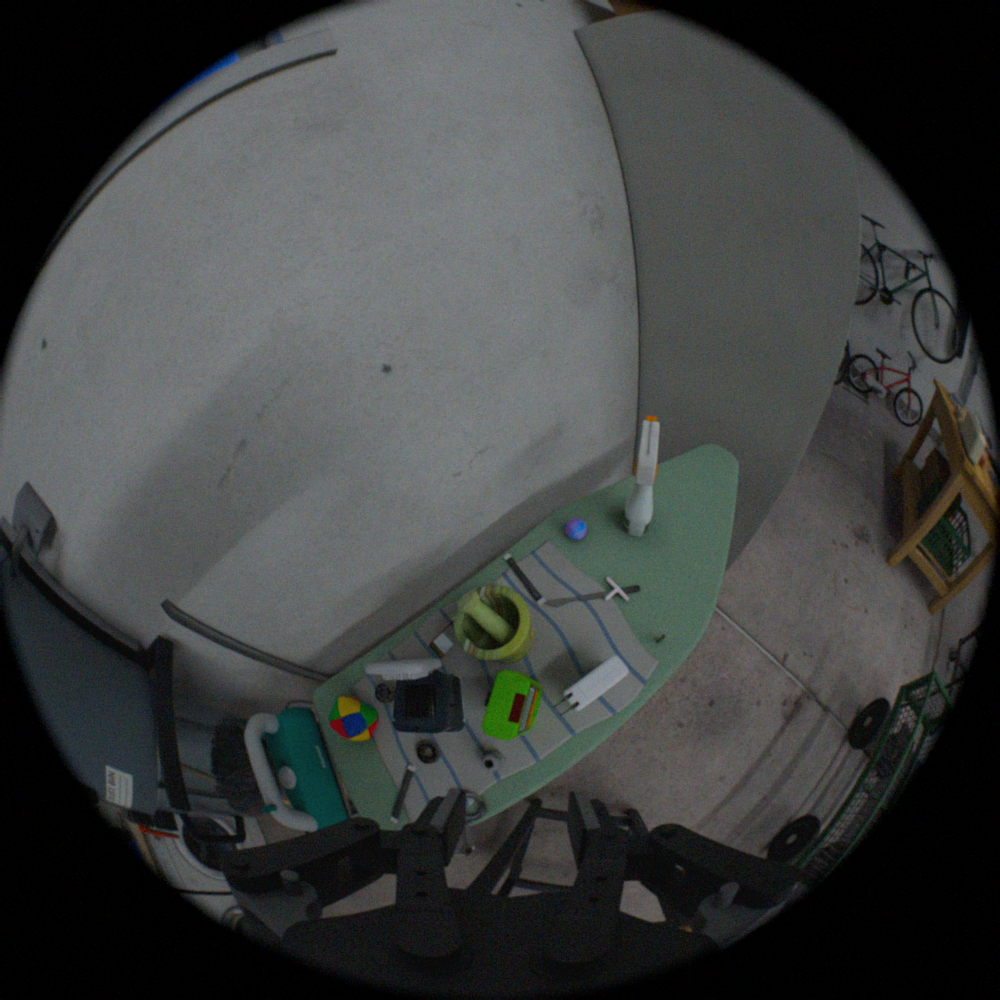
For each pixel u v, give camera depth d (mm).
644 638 366
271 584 416
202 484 279
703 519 448
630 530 463
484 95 171
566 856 557
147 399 185
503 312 413
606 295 500
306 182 173
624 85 154
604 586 435
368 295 299
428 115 174
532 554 507
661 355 599
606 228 407
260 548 376
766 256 256
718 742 686
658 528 467
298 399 317
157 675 223
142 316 136
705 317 442
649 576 422
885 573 639
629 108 199
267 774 233
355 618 578
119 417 162
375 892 454
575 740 304
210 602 349
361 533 481
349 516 450
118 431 166
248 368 259
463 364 427
